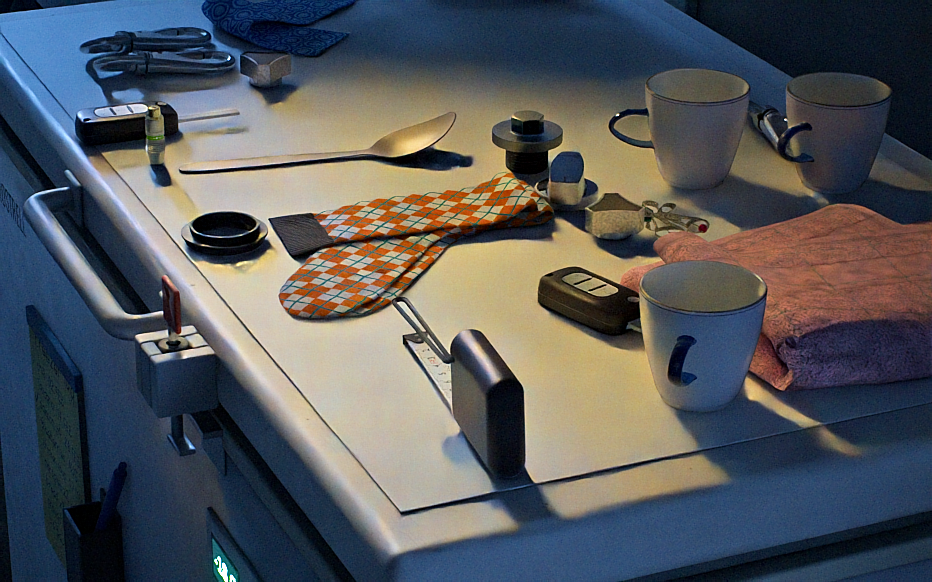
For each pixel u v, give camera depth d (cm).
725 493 120.2
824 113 151.4
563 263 144.5
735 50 181.0
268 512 132.2
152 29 184.0
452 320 137.1
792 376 127.4
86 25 184.8
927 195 154.8
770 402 128.1
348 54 179.1
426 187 155.3
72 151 161.4
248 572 136.3
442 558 114.6
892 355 128.7
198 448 143.4
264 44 180.2
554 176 151.2
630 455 122.6
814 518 122.9
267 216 150.8
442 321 137.0
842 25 187.8
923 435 125.2
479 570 115.5
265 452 129.3
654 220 149.4
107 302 143.1
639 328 134.8
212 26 184.8
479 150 161.4
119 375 158.7
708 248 136.5
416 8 189.2
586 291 136.8
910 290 133.4
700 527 120.1
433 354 131.6
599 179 156.8
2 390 196.8
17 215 179.9
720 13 205.4
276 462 127.8
